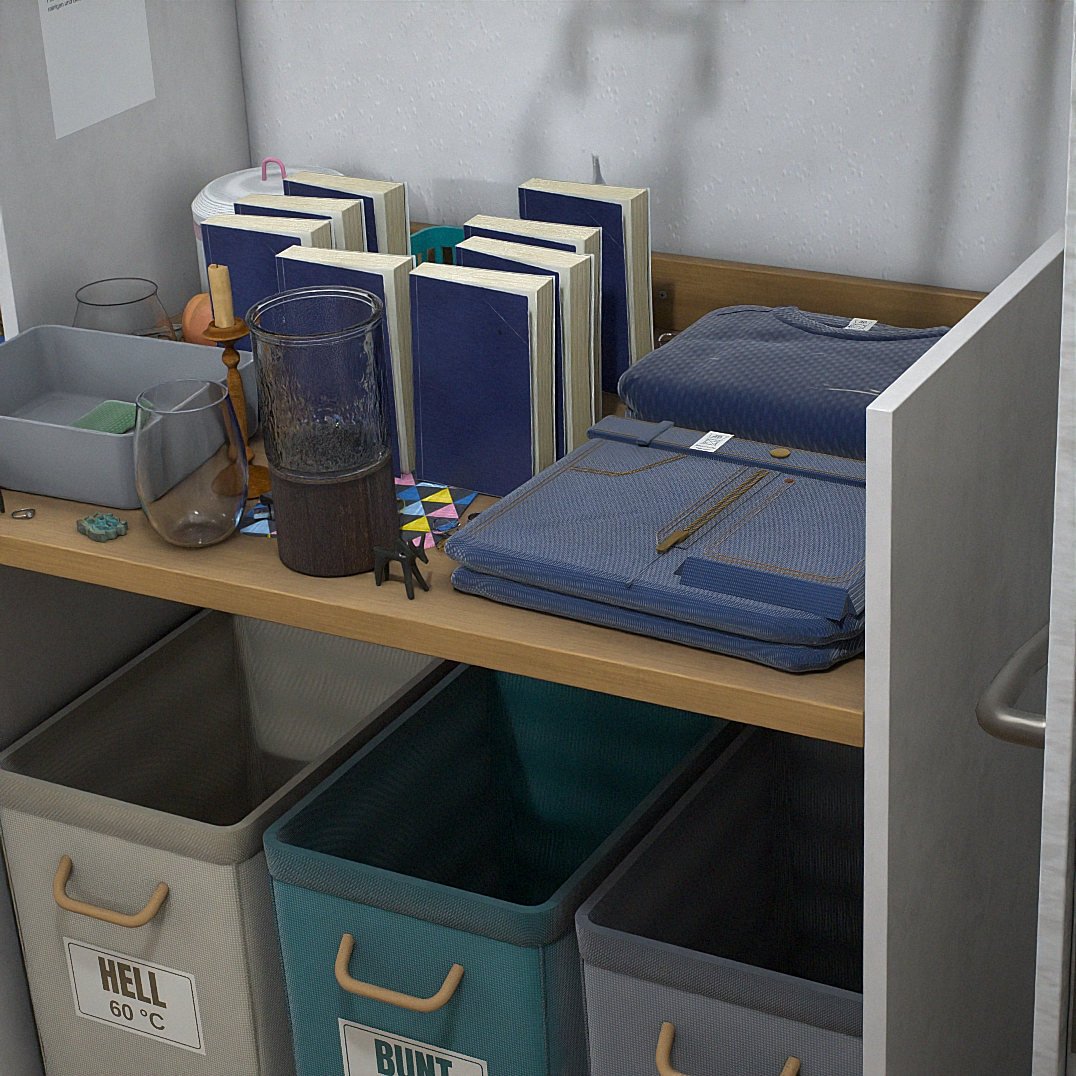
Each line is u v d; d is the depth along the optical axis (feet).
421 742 7.847
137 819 7.330
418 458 6.776
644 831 7.209
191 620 8.440
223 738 8.670
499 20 7.734
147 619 8.304
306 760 8.726
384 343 6.672
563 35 7.647
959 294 7.286
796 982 6.392
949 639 5.804
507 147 7.900
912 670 5.605
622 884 6.891
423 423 6.724
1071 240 3.699
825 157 7.384
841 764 7.652
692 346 7.165
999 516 5.989
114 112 7.721
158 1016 7.672
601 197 7.128
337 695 8.544
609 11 7.539
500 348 6.505
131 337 7.312
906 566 5.455
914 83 7.159
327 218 7.069
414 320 6.607
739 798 7.547
